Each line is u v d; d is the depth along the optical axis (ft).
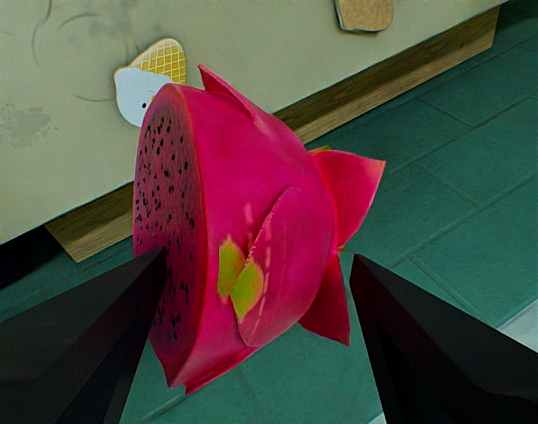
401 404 0.284
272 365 2.373
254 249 0.274
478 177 3.081
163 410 2.305
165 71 1.409
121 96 1.382
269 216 0.290
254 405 2.238
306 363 2.346
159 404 2.332
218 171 0.306
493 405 0.190
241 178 0.313
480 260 2.602
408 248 2.758
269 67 1.642
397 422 0.287
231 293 0.264
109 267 3.109
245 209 0.304
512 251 2.606
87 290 0.279
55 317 0.244
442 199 2.997
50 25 1.194
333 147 3.615
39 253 3.345
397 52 1.944
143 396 2.380
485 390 0.196
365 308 0.347
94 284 0.288
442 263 2.635
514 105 3.577
